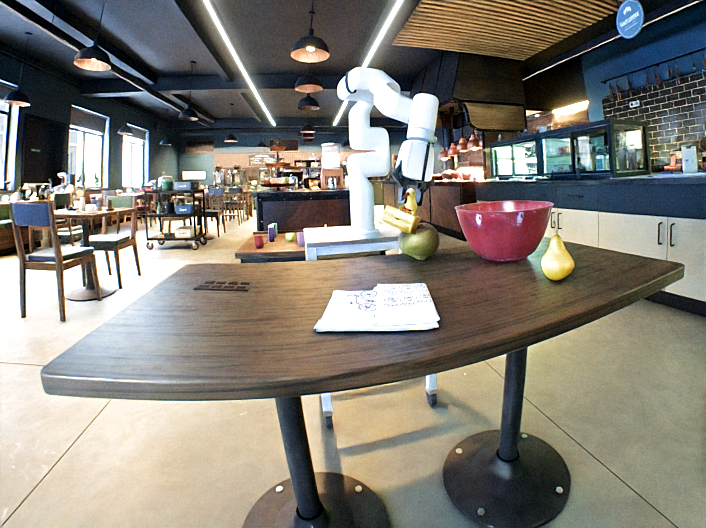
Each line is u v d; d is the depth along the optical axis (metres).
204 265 0.791
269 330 0.443
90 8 2.647
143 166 7.637
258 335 0.422
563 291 0.550
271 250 1.863
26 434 0.608
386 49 5.040
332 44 4.713
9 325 1.222
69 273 2.350
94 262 1.882
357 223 1.207
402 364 0.362
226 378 0.303
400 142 12.456
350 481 0.712
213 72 5.379
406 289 0.604
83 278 2.082
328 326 0.447
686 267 1.490
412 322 0.455
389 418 1.039
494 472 0.696
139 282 2.421
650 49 3.802
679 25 3.303
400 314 0.485
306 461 0.549
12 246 2.662
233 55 3.809
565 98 5.753
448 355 0.380
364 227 1.204
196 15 3.335
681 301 1.543
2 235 2.526
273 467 0.753
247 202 7.461
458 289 0.628
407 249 0.872
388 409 1.096
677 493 0.502
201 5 3.140
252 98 7.470
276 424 0.968
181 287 0.598
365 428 0.980
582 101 5.329
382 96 0.930
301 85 3.718
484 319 0.474
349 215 2.696
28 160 3.514
